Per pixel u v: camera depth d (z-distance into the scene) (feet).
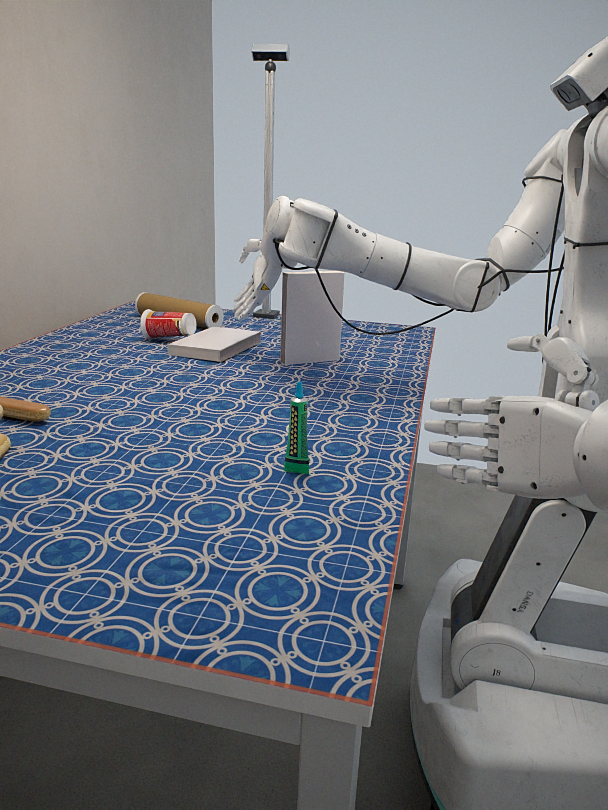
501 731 3.208
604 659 3.419
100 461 2.770
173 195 7.172
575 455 1.394
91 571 2.020
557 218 3.372
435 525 7.451
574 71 2.609
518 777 3.073
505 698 3.413
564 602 3.901
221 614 1.848
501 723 3.255
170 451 2.895
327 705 1.580
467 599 3.852
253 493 2.548
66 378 3.821
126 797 4.100
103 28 5.476
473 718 3.279
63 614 1.822
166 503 2.446
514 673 3.513
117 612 1.839
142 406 3.423
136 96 6.140
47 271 5.117
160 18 6.415
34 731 4.549
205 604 1.888
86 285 5.685
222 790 4.171
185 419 3.270
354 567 2.094
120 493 2.507
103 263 5.916
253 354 4.473
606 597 3.933
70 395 3.544
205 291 8.436
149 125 6.453
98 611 1.840
